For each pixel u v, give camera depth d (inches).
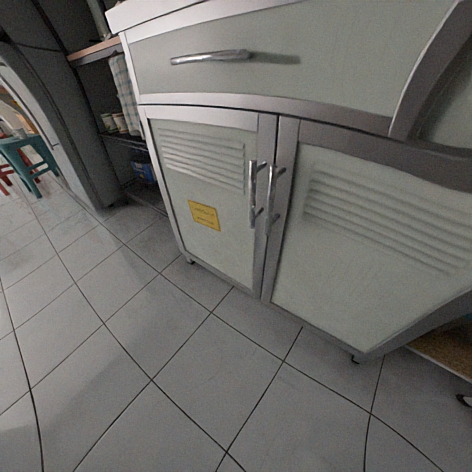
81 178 38.50
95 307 28.88
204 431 18.00
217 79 11.17
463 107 6.31
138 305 29.33
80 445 17.09
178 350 24.62
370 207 10.44
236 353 24.28
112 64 18.60
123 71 18.36
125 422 18.36
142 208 47.38
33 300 29.33
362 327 16.89
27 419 18.67
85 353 23.67
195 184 19.45
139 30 11.65
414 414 17.81
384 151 8.32
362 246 12.39
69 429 17.90
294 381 21.45
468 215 7.49
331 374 21.59
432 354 17.53
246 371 22.64
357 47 6.54
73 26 26.94
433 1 5.28
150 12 10.20
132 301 29.81
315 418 18.37
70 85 29.39
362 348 18.75
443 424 17.38
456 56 5.82
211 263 28.13
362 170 9.74
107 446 16.96
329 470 15.46
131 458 16.36
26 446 17.44
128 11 11.00
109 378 21.62
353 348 19.49
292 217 14.71
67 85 29.07
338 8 6.21
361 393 19.60
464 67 5.90
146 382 21.59
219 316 28.01
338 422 17.86
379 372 20.96
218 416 19.09
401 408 18.18
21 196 57.92
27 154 96.34
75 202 51.69
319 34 6.96
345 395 19.69
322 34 6.91
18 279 32.59
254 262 20.94
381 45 6.14
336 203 11.67
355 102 7.88
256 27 8.08
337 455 16.06
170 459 16.29
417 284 11.12
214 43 9.70
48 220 46.32
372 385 20.04
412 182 8.40
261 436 17.54
